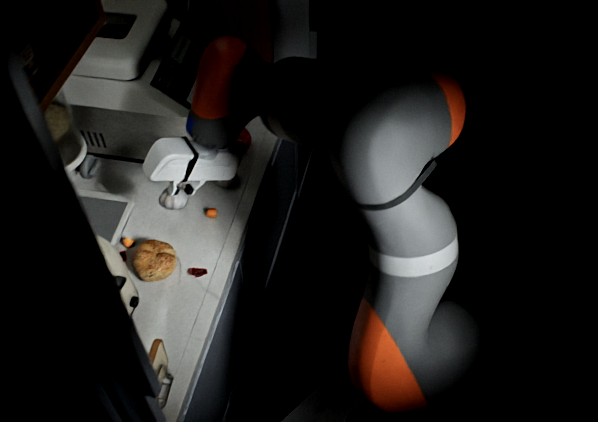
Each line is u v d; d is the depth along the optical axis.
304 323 2.423
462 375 1.070
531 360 2.320
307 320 2.431
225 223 1.564
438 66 3.288
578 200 2.755
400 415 1.223
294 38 1.680
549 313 2.433
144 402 0.949
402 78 0.895
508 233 2.416
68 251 0.654
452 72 3.259
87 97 1.511
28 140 0.527
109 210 1.569
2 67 0.468
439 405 1.192
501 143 2.078
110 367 0.873
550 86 1.890
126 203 1.581
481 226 2.410
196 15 1.636
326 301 2.478
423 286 0.989
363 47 2.927
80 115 1.564
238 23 1.626
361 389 1.090
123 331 0.773
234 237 1.539
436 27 3.479
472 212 2.357
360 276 2.544
